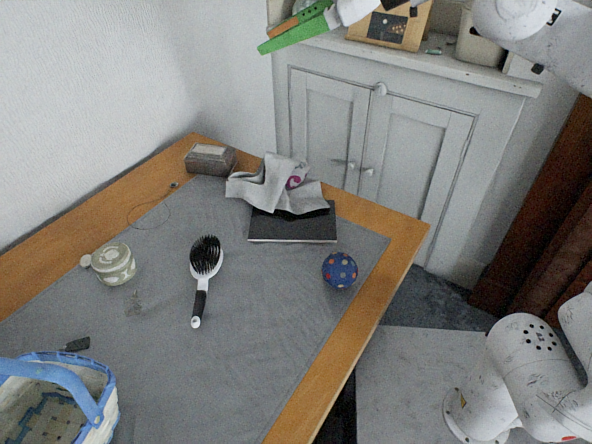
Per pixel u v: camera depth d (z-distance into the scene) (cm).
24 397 62.7
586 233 129.0
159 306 80.4
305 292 82.7
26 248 92.1
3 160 86.9
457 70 117.7
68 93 93.5
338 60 140.0
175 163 115.7
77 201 106.3
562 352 55.7
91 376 61.9
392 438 76.0
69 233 95.5
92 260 82.0
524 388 54.0
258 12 139.2
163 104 118.7
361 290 83.1
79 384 48.7
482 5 40.3
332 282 79.6
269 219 97.4
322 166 177.1
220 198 104.3
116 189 107.3
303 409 65.9
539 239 132.3
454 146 135.3
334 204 101.5
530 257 138.4
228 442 62.3
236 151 119.9
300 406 66.3
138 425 64.2
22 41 81.5
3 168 87.5
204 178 110.4
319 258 89.3
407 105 135.8
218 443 62.2
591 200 114.1
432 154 143.0
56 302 81.3
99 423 54.8
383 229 95.9
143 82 109.9
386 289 83.2
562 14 46.6
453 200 148.6
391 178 159.8
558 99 111.6
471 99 122.8
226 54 133.5
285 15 150.5
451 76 119.6
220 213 100.1
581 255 134.5
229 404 66.5
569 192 117.7
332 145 166.5
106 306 80.5
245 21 135.3
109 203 103.2
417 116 136.2
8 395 60.4
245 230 95.8
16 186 91.3
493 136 125.9
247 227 96.5
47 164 95.6
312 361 71.8
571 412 48.9
